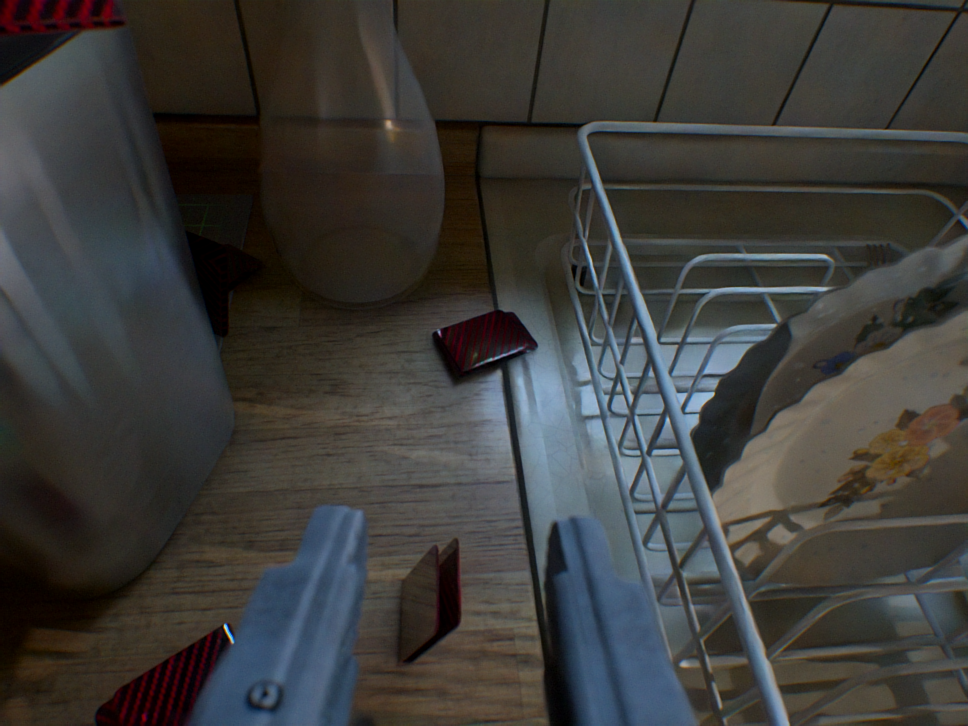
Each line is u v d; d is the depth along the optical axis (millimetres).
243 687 92
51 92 182
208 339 319
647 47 504
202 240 398
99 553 285
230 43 471
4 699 288
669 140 558
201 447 341
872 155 588
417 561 345
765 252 562
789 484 299
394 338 444
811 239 563
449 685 308
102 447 255
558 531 137
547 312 474
